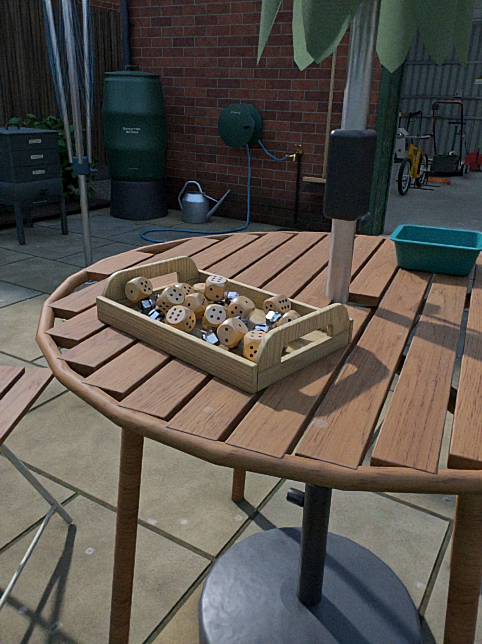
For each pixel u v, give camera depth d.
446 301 0.911
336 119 4.178
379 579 1.234
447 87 9.339
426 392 0.630
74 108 2.813
